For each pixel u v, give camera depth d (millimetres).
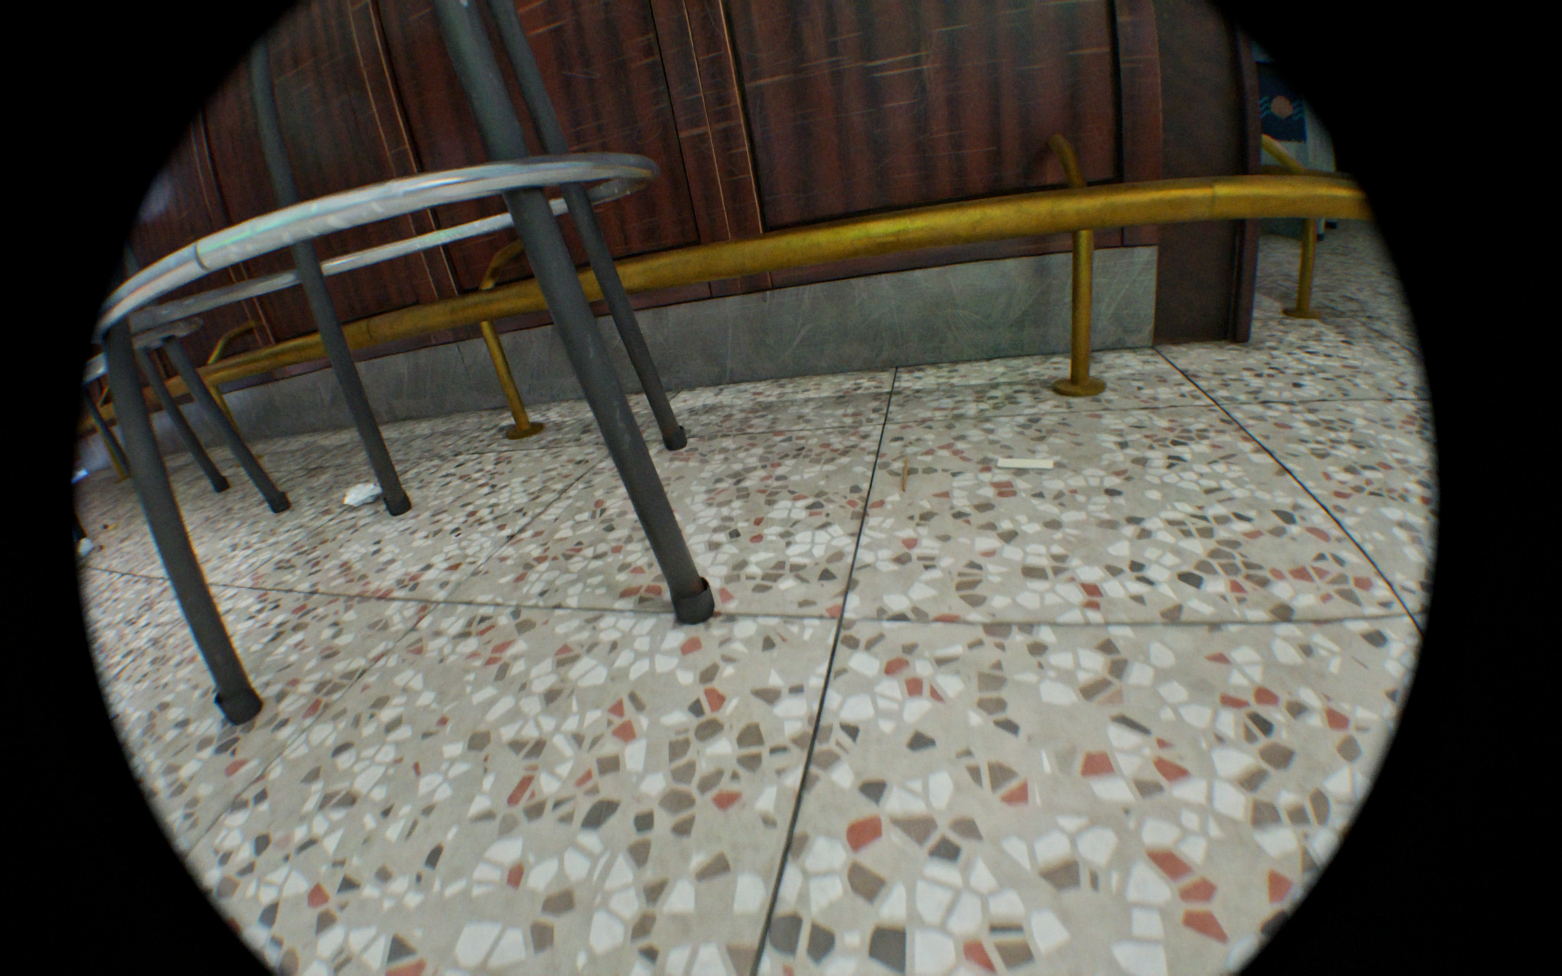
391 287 987
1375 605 276
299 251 504
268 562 616
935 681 307
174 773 325
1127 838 212
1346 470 395
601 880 239
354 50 781
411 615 461
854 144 704
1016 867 213
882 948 197
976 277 739
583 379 330
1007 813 234
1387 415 453
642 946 211
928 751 270
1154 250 664
